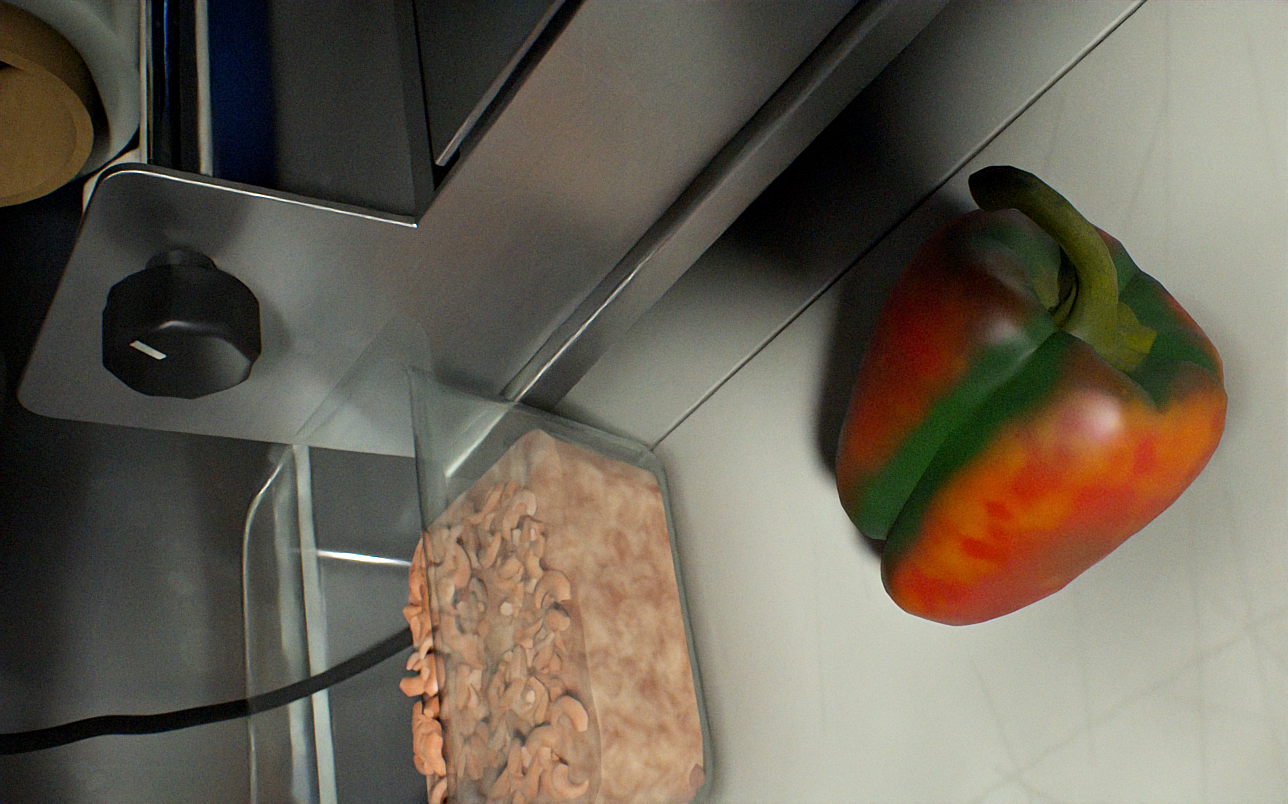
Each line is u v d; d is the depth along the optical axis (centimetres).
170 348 43.3
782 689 46.1
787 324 48.4
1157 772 34.8
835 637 44.4
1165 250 36.6
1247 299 34.5
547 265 50.0
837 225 46.8
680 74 43.2
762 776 46.3
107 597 57.3
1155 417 30.3
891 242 44.6
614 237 49.5
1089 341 32.3
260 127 62.1
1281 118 34.4
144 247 44.7
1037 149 40.4
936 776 40.5
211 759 56.6
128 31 48.5
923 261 32.4
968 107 42.7
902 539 33.8
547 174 45.9
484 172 45.2
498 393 56.5
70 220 64.1
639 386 54.7
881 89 45.9
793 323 47.9
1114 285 31.8
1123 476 30.5
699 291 52.4
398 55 68.7
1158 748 34.9
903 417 32.4
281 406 54.0
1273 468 33.4
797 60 43.8
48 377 49.3
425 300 50.2
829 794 43.8
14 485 57.2
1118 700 36.0
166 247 44.9
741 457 49.2
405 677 54.6
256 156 61.2
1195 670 34.4
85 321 47.2
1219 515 34.4
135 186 42.3
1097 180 38.6
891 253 44.6
